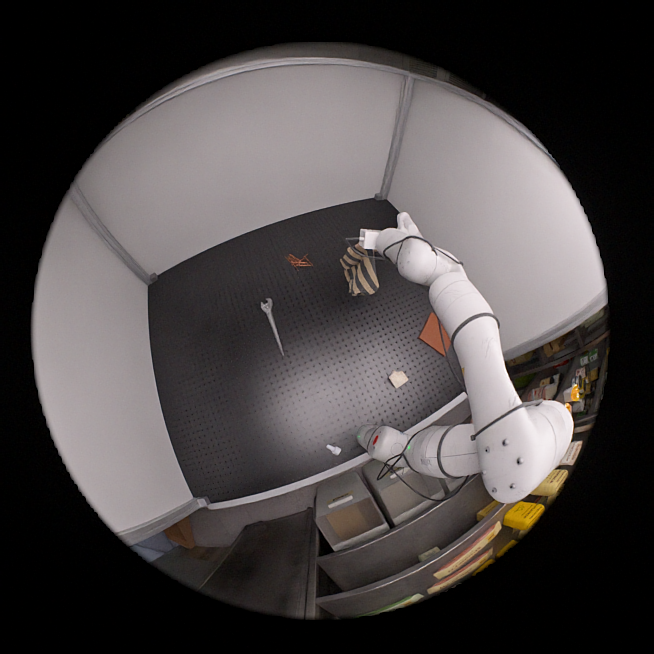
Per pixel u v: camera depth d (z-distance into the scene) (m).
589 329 0.662
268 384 0.837
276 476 0.709
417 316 0.942
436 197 0.861
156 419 0.711
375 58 0.392
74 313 0.389
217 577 0.413
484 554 0.256
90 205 0.416
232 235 1.085
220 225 0.986
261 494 0.681
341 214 1.166
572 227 0.264
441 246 1.002
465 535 0.350
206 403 0.802
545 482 0.287
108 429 0.411
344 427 0.781
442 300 0.257
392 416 0.793
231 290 0.984
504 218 0.568
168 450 0.684
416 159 0.824
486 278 0.801
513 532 0.269
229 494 0.670
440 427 0.306
